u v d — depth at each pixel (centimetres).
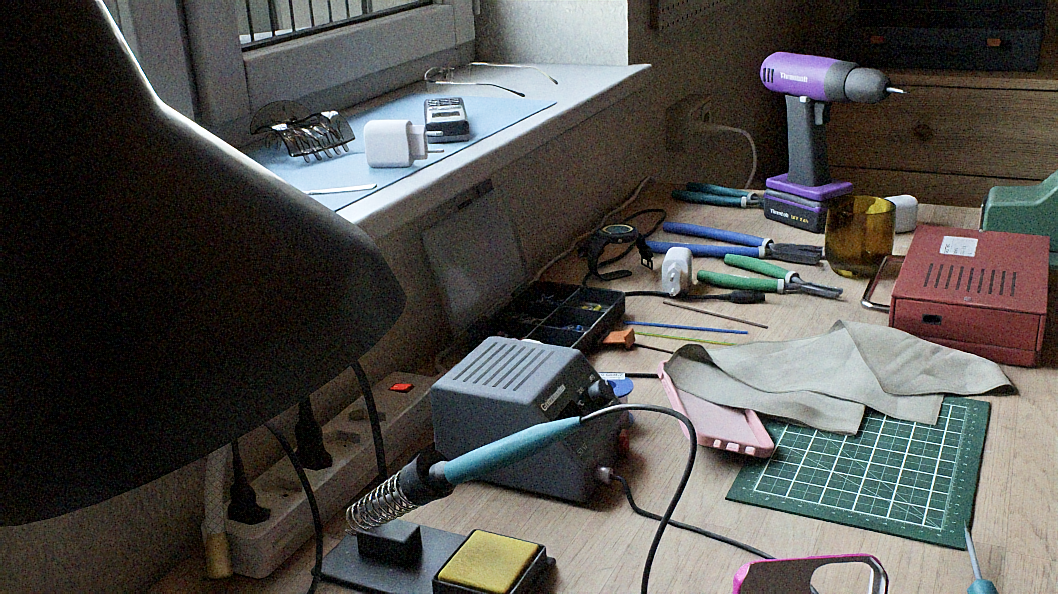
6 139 26.5
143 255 25.8
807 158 140.3
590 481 82.9
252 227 27.3
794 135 141.1
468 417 84.3
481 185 116.4
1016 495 81.9
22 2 26.2
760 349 107.7
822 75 134.1
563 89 142.7
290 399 25.9
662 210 151.8
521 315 115.7
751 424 93.2
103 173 26.5
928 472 85.1
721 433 89.6
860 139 227.4
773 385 99.9
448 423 85.4
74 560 71.6
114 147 26.9
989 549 75.8
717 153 209.2
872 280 115.1
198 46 109.4
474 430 84.5
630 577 74.7
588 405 86.2
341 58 131.2
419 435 94.5
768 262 131.5
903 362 100.7
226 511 78.4
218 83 111.9
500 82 149.5
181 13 108.9
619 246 139.6
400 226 98.8
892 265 128.6
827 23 265.0
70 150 26.6
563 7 158.1
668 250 124.7
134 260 25.7
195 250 26.2
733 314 117.0
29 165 26.5
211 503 74.7
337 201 97.5
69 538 70.9
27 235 26.0
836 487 83.7
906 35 221.4
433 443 92.2
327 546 79.8
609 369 105.7
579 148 143.9
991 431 91.0
